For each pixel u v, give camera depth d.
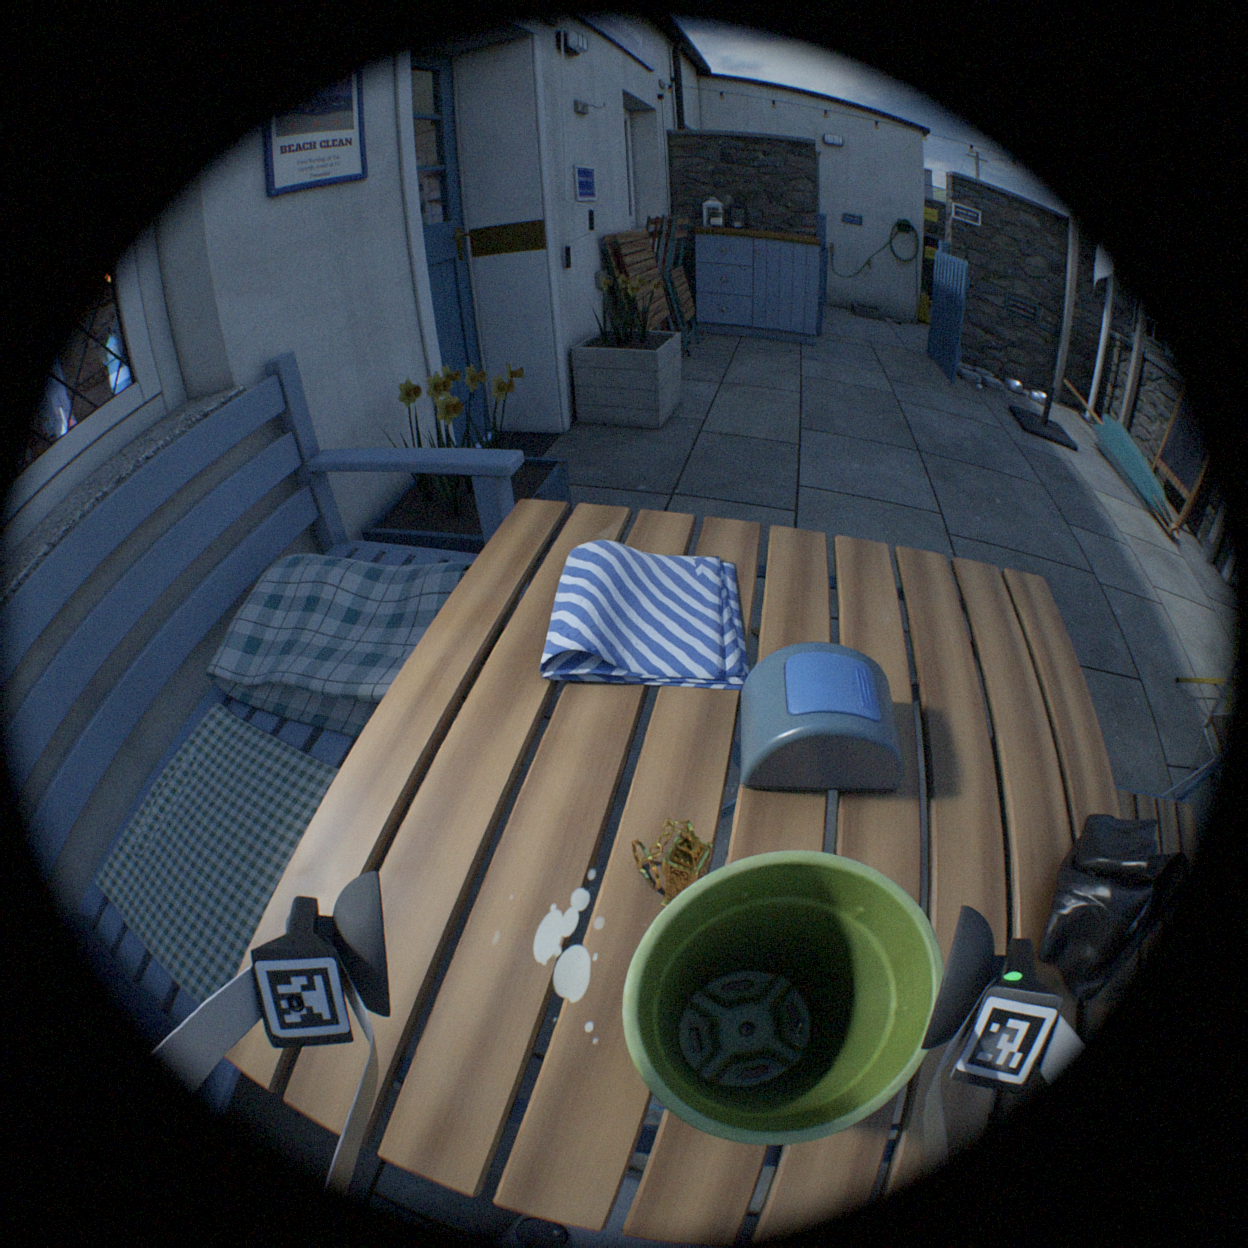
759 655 0.431
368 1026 0.077
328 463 0.991
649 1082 0.140
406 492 1.422
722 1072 0.216
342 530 1.174
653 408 2.418
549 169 1.710
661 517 0.573
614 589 0.462
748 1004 0.241
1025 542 1.810
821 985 0.227
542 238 1.863
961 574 0.493
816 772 0.328
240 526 0.950
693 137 2.999
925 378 3.281
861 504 1.983
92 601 0.616
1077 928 0.212
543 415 2.461
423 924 0.286
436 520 1.324
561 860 0.318
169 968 0.456
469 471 0.919
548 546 0.561
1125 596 1.559
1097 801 0.295
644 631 0.444
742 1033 0.234
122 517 0.608
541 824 0.336
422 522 1.323
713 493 2.047
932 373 3.404
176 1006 0.423
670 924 0.185
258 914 0.545
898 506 1.976
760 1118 0.140
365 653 0.809
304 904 0.110
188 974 0.458
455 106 1.422
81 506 0.547
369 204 0.972
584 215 2.148
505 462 0.899
